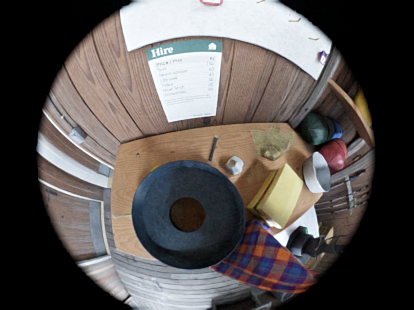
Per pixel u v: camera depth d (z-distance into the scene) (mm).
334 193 453
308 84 187
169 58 134
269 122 420
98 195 842
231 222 162
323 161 207
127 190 240
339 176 133
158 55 119
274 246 78
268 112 348
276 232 181
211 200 186
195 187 198
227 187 197
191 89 221
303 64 107
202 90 230
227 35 92
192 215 220
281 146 315
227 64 176
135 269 453
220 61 159
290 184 176
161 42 98
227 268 105
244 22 56
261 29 62
